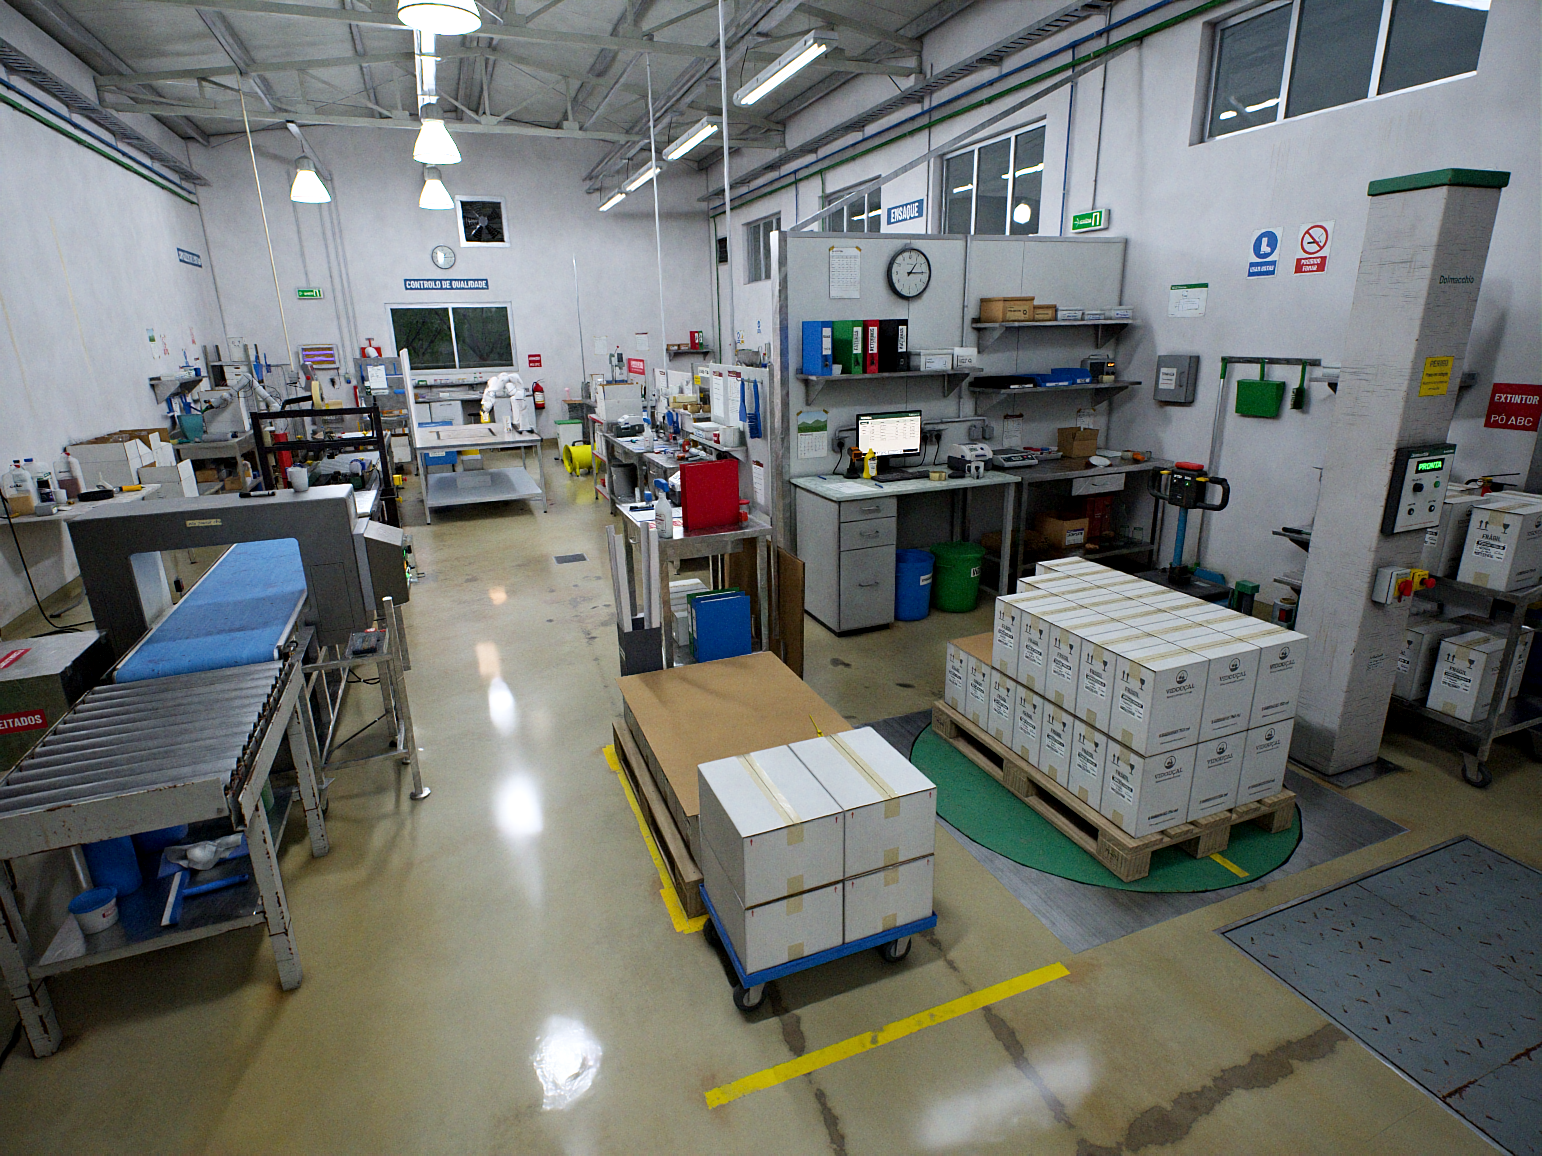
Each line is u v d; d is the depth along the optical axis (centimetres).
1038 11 623.6
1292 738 344.4
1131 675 265.5
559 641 501.1
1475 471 395.3
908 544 565.2
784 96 995.3
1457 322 287.2
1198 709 268.4
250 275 1173.1
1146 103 543.5
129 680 282.1
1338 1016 220.0
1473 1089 198.5
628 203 1336.3
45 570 585.9
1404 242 281.5
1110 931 252.6
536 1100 201.8
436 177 1013.4
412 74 903.6
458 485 884.3
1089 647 282.2
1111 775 279.9
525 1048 216.5
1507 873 274.0
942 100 748.4
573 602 572.7
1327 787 326.3
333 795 338.6
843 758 240.5
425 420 1255.4
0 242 585.5
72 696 279.1
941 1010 225.1
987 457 527.6
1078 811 291.6
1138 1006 224.8
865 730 256.8
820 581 504.7
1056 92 617.0
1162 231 544.6
